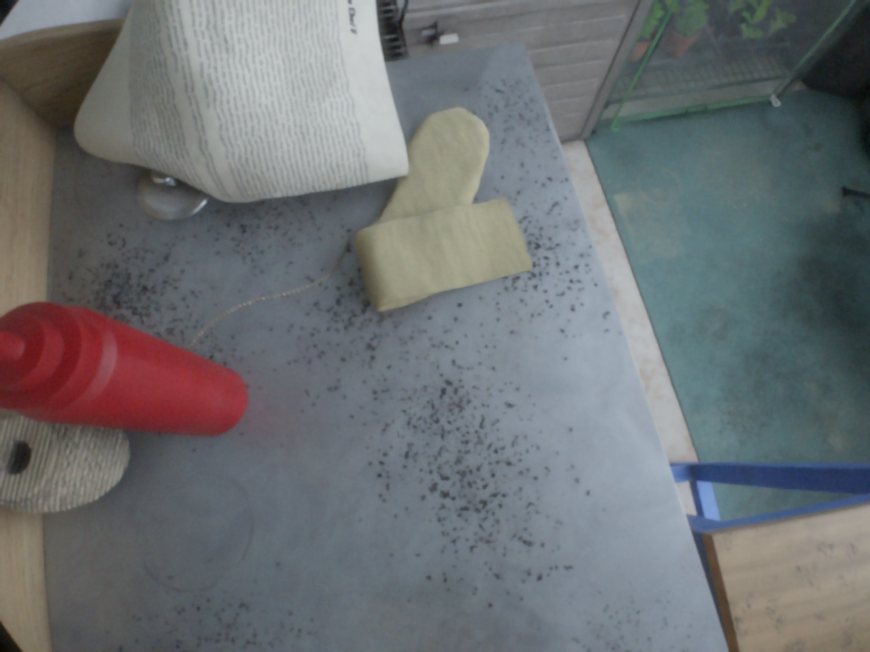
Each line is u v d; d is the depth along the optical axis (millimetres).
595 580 315
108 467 302
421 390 352
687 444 1182
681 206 1383
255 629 302
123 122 322
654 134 1459
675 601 312
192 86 292
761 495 1144
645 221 1364
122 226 387
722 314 1284
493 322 368
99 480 296
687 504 1139
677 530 326
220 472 331
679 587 315
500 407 349
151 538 317
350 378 353
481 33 988
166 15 269
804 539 383
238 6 282
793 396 1219
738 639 360
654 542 323
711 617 309
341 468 334
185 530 319
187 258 379
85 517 320
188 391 261
